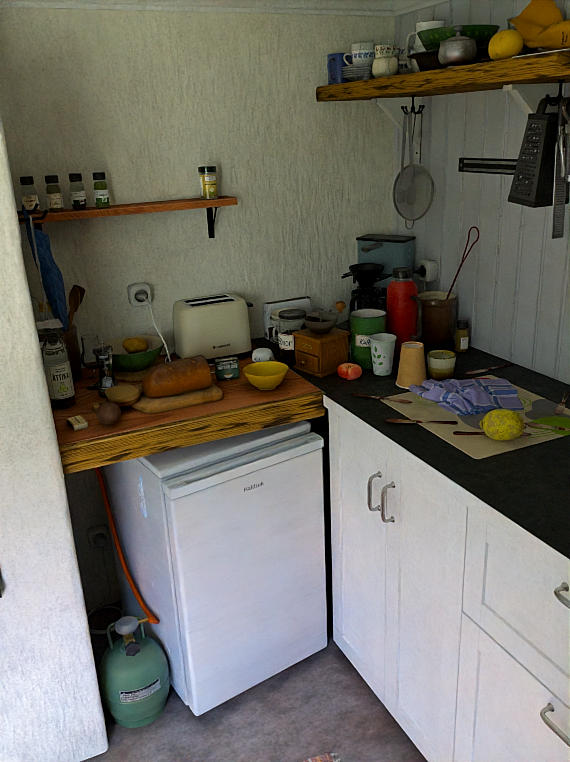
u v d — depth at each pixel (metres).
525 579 1.290
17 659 1.698
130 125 2.039
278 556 1.963
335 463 1.935
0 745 1.753
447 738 1.647
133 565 2.119
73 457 1.655
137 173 2.089
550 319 1.904
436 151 2.218
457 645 1.531
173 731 1.957
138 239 2.149
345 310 2.548
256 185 2.258
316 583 2.083
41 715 1.778
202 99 2.104
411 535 1.642
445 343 2.204
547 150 1.579
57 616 1.711
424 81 1.752
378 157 2.416
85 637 1.765
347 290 2.526
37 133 1.941
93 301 2.148
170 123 2.085
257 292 2.375
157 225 2.161
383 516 1.670
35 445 1.558
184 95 2.078
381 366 2.000
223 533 1.825
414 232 2.407
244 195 2.251
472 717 1.530
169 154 2.112
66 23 1.890
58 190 1.935
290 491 1.922
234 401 1.872
